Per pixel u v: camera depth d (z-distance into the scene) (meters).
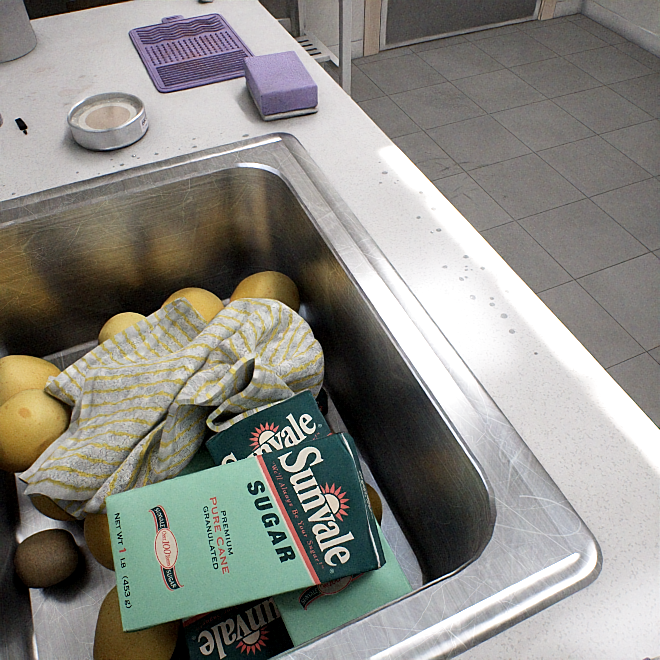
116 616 0.421
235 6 0.889
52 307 0.634
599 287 1.755
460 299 0.488
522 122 2.355
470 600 0.333
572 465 0.390
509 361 0.446
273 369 0.496
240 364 0.438
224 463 0.452
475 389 0.425
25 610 0.492
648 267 1.809
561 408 0.419
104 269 0.631
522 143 2.256
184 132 0.658
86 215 0.584
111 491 0.458
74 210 0.575
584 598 0.335
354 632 0.323
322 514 0.390
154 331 0.595
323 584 0.416
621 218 1.962
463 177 2.116
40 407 0.527
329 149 0.633
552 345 0.456
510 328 0.467
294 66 0.685
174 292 0.688
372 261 0.514
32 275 0.601
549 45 2.809
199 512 0.399
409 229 0.546
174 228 0.634
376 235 0.541
